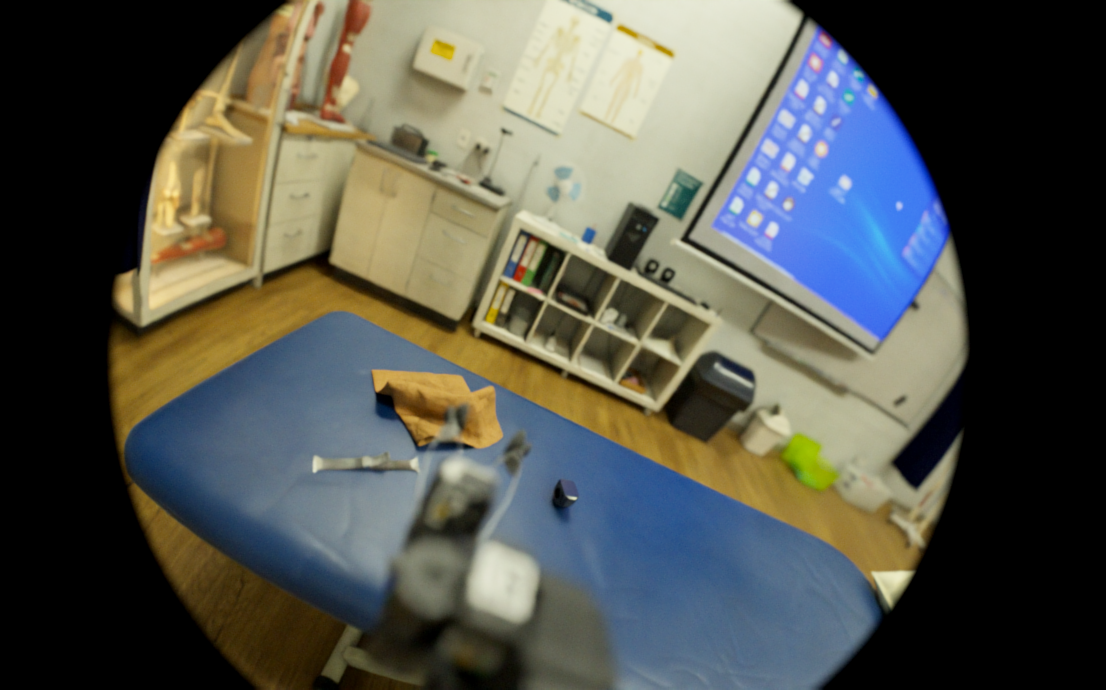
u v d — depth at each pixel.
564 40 2.117
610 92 2.228
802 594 0.825
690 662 0.572
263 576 0.461
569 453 0.908
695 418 2.752
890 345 2.739
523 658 0.175
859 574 0.995
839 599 0.859
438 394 0.763
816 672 0.626
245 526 0.465
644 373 3.073
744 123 2.221
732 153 1.893
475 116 2.358
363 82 2.301
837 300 2.405
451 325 2.555
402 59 2.227
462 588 0.205
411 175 2.085
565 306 2.472
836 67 1.655
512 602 0.196
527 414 0.964
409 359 0.938
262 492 0.510
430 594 0.202
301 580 0.460
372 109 2.377
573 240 2.316
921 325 2.631
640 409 2.836
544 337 2.832
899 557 2.666
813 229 2.136
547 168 2.466
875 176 1.977
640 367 3.052
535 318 2.685
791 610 0.764
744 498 2.419
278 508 0.504
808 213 2.083
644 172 2.421
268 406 0.636
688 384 2.798
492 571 0.207
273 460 0.559
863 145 1.881
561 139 2.380
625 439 2.392
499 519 0.663
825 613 0.794
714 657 0.595
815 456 3.292
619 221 2.466
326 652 0.869
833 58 1.629
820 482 3.215
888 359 2.792
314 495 0.546
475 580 0.198
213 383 0.616
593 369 2.731
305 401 0.685
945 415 2.787
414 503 0.616
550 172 2.476
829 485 3.253
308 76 2.110
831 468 3.339
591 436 1.011
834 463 3.311
